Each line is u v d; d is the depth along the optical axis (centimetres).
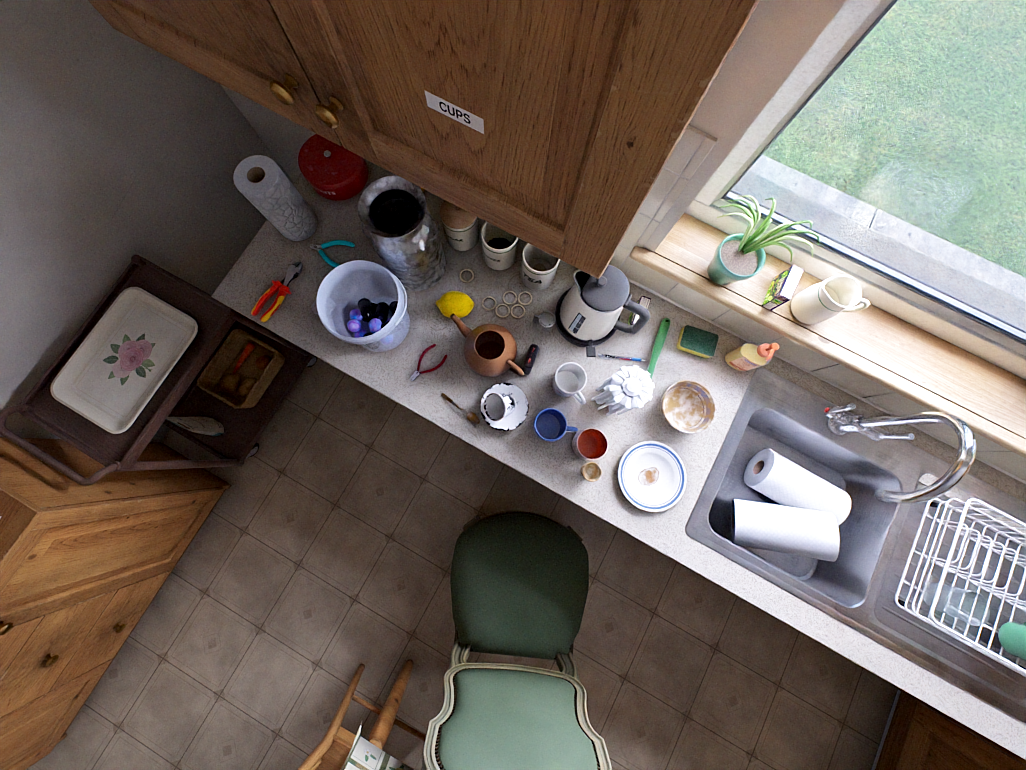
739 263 98.4
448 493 199.1
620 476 110.8
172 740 179.2
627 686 184.5
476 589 145.5
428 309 120.9
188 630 187.2
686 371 118.1
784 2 50.5
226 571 191.9
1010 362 98.8
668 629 189.0
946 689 103.7
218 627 187.5
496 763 100.5
